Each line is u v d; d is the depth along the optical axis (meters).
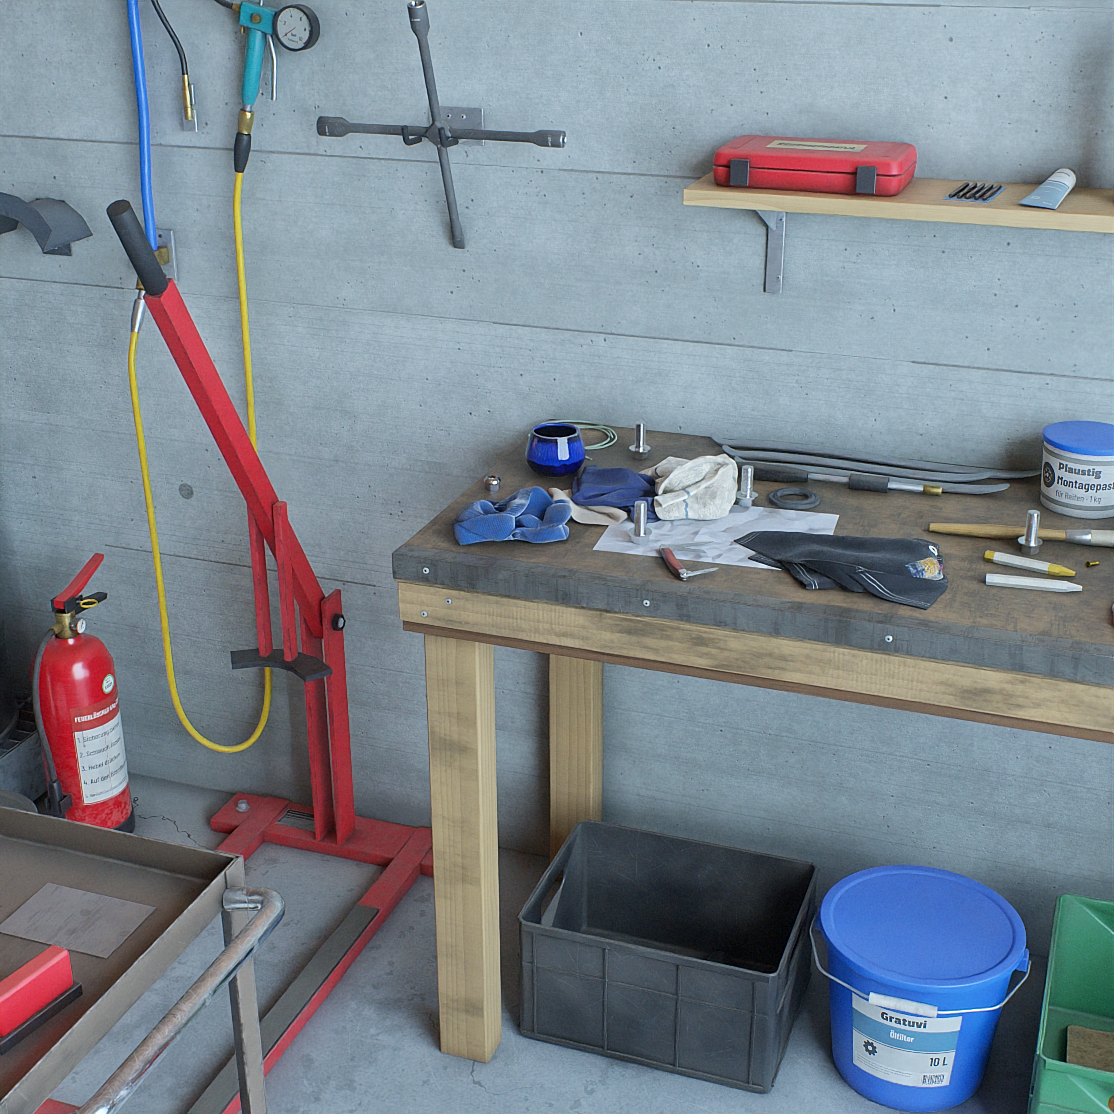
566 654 2.085
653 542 2.135
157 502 2.956
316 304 2.687
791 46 2.270
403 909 2.813
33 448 3.007
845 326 2.397
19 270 2.866
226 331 2.767
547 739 2.861
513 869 2.926
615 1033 2.434
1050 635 1.876
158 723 3.161
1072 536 2.117
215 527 2.933
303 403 2.769
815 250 2.369
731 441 2.492
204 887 1.525
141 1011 2.563
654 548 2.116
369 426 2.741
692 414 2.533
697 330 2.478
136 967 1.366
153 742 3.185
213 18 2.555
